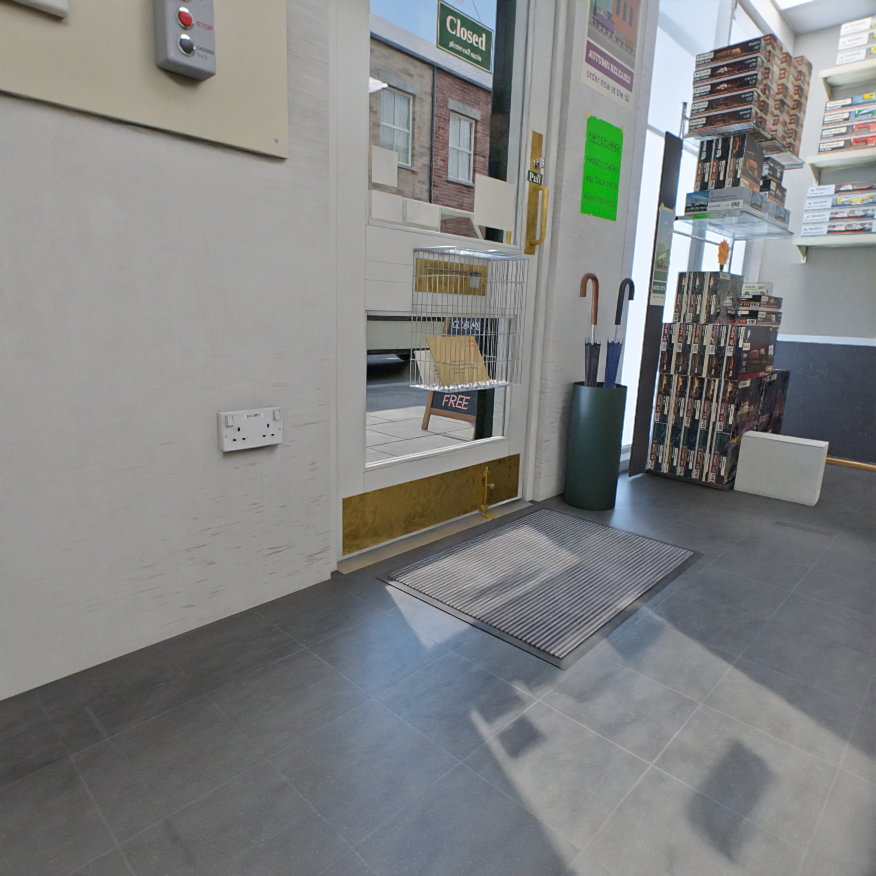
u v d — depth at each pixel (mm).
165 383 1183
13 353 992
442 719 1058
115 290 1088
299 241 1347
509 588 1552
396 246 1622
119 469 1147
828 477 2815
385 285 1617
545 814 865
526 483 2275
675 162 2435
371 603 1462
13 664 1071
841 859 810
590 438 2160
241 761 944
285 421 1401
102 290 1072
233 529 1350
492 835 828
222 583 1353
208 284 1212
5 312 974
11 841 792
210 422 1266
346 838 815
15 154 949
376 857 788
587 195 2177
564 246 2127
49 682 1120
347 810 860
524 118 1938
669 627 1400
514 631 1344
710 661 1267
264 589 1439
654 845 821
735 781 940
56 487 1073
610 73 2149
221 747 973
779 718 1093
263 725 1027
